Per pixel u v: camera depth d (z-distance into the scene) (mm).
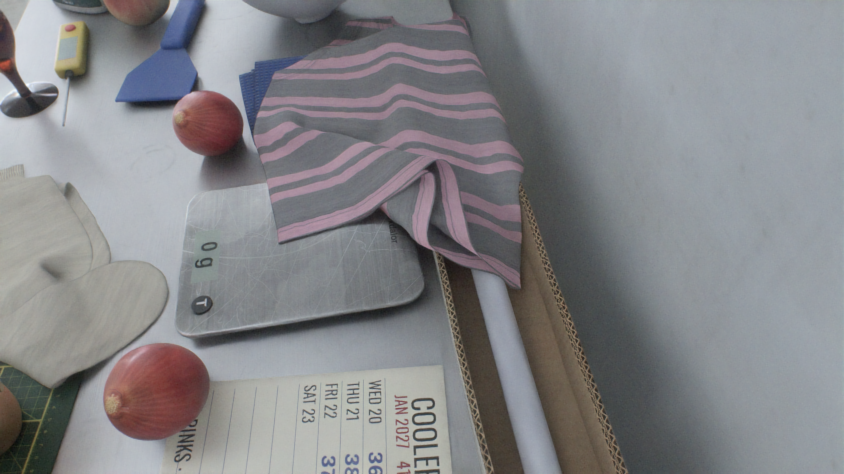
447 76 669
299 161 628
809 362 328
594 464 429
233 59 770
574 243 702
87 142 679
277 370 492
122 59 779
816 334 319
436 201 541
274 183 598
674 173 443
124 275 556
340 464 439
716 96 376
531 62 762
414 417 460
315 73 722
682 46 406
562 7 622
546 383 469
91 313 529
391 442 448
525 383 443
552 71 686
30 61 783
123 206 614
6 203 598
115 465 448
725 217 386
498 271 503
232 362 498
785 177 324
